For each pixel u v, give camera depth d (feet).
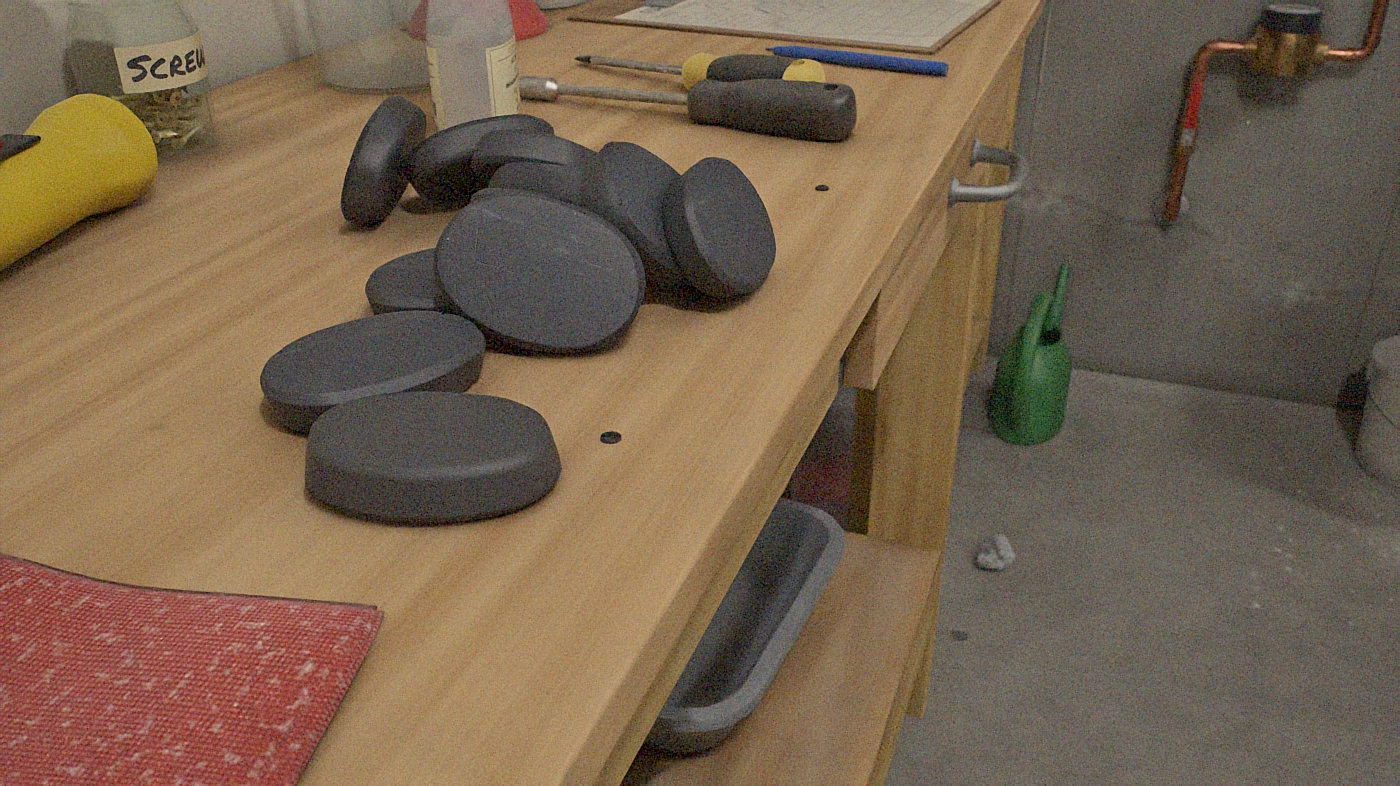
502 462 1.141
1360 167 6.532
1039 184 7.192
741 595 4.230
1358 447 6.618
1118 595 5.613
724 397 1.374
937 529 4.451
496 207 1.443
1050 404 6.715
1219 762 4.689
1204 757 4.712
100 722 0.887
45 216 1.712
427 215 1.916
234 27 2.698
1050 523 6.136
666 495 1.195
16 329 1.546
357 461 1.138
